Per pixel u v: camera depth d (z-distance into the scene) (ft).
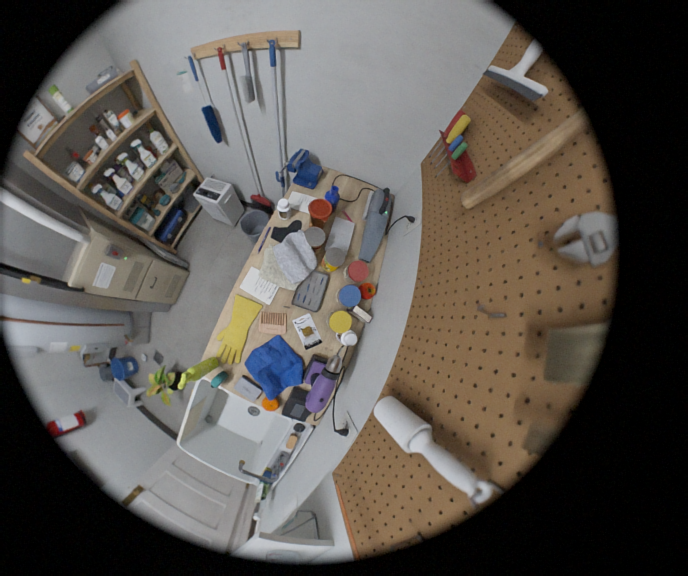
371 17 0.523
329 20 0.666
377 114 1.599
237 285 2.053
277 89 1.692
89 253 1.467
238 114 2.277
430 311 0.885
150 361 3.645
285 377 1.677
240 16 0.649
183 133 3.038
